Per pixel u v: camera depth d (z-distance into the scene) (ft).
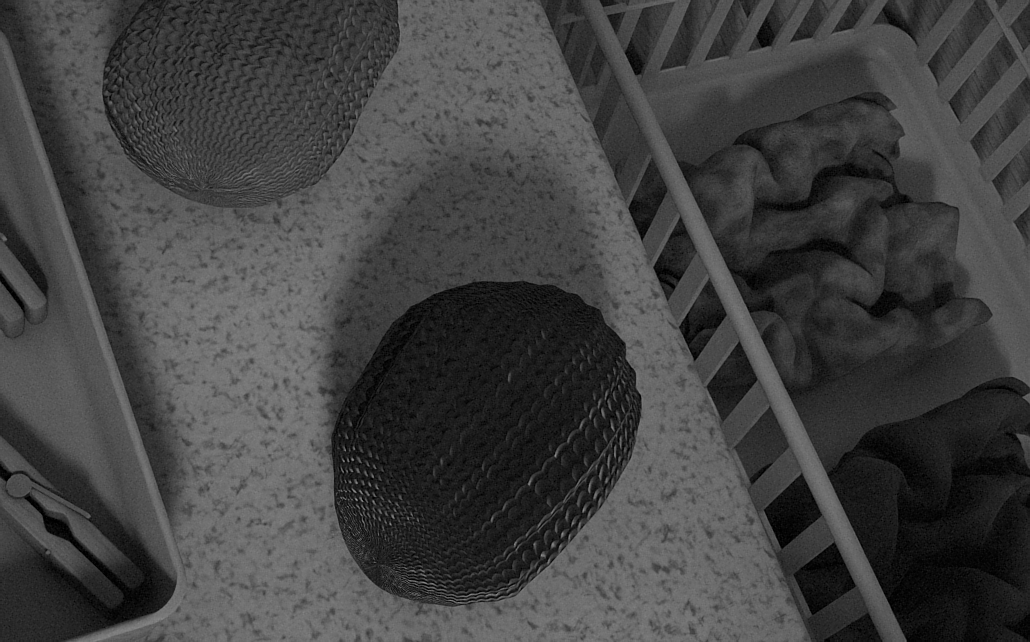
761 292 3.488
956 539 3.327
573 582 1.474
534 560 1.350
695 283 2.706
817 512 3.253
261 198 1.483
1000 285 3.829
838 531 2.467
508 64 1.699
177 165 1.443
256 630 1.388
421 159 1.625
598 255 1.626
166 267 1.510
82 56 1.583
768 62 3.908
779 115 3.887
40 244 1.459
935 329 3.543
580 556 1.486
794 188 3.573
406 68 1.667
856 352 3.471
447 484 1.315
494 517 1.325
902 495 3.302
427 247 1.584
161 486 1.421
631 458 1.540
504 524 1.329
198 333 1.490
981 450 3.474
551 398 1.357
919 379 3.664
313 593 1.413
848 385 3.613
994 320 3.782
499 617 1.443
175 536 1.405
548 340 1.371
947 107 3.913
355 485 1.331
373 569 1.362
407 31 1.686
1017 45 3.674
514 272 1.595
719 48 3.947
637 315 1.608
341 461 1.352
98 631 1.259
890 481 3.208
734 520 1.538
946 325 3.536
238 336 1.498
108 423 1.379
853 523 3.164
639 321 1.605
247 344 1.497
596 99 3.738
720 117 3.843
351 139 1.615
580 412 1.359
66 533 1.371
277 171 1.457
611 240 1.637
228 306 1.508
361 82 1.513
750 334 2.574
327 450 1.471
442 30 1.697
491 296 1.386
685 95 3.845
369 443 1.331
